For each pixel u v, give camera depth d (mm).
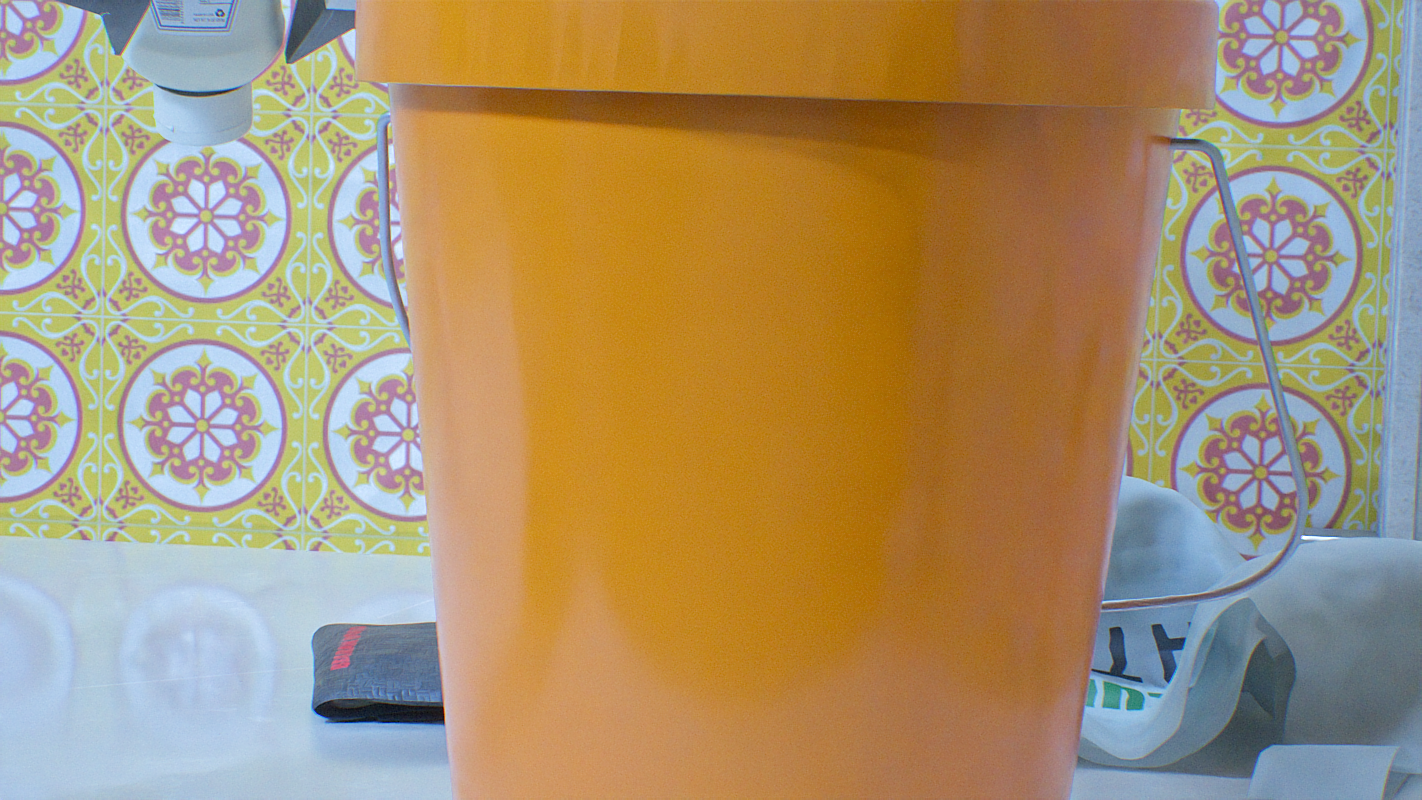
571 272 958
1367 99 1677
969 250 952
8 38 1750
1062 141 961
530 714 996
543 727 993
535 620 988
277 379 1750
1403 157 1640
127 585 1622
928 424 958
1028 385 973
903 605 968
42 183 1754
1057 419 985
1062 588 1005
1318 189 1684
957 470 965
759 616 962
